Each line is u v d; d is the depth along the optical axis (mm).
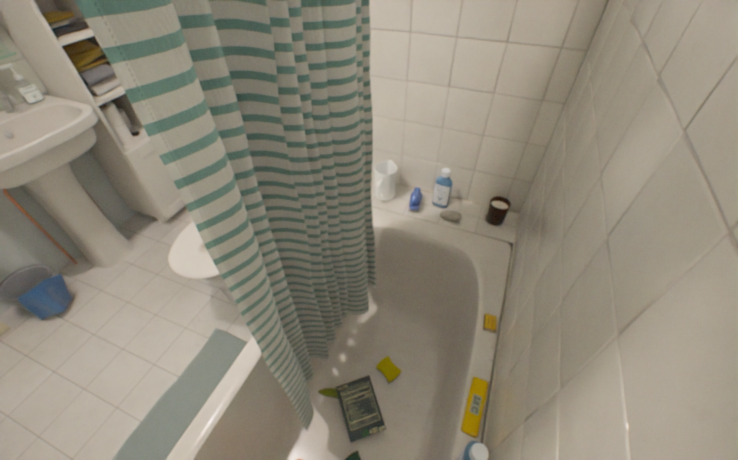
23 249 1746
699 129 311
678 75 381
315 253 903
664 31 455
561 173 832
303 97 628
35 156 1340
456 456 804
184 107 354
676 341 261
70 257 1925
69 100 1592
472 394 884
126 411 1402
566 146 865
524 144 1198
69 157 1473
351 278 1193
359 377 1361
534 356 618
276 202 708
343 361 1408
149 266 1945
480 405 865
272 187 678
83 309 1750
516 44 1007
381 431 1224
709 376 221
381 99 1294
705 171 285
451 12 1016
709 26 345
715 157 278
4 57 1407
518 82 1073
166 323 1686
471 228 1337
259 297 596
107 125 1674
